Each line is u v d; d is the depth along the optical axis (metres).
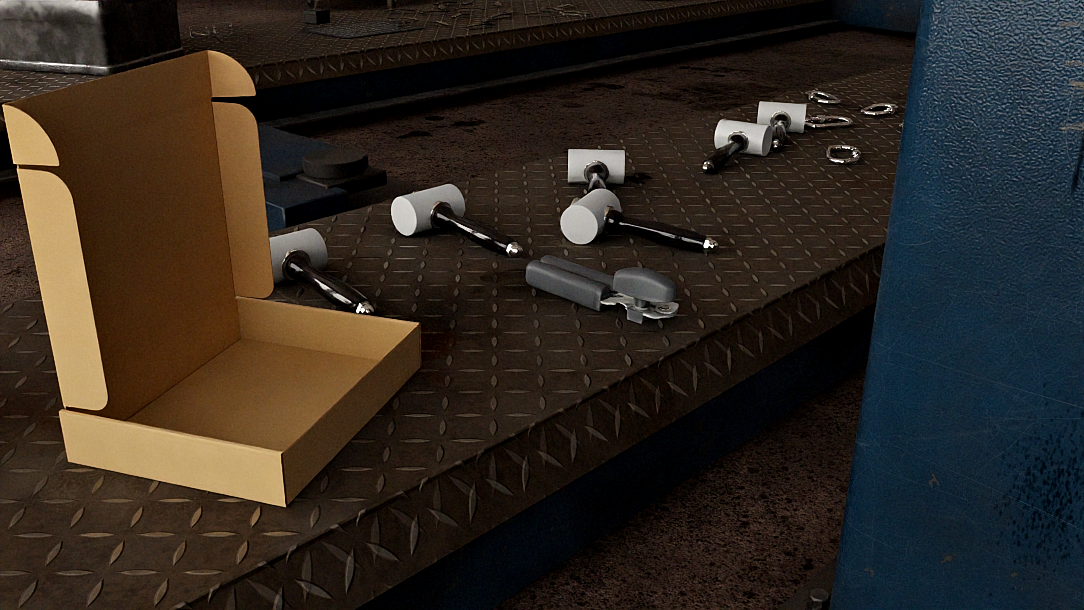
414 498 0.823
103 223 0.847
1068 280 0.513
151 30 2.442
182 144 0.934
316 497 0.804
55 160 0.734
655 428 1.006
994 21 0.503
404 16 3.301
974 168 0.530
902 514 0.617
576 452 0.937
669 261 1.294
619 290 1.107
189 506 0.790
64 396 0.825
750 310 1.155
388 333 1.007
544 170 1.668
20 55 2.376
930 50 0.529
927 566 0.615
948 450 0.585
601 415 0.971
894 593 0.636
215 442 0.787
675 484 1.073
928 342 0.575
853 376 1.389
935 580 0.613
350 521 0.781
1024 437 0.551
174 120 0.919
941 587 0.612
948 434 0.582
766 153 1.771
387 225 1.405
